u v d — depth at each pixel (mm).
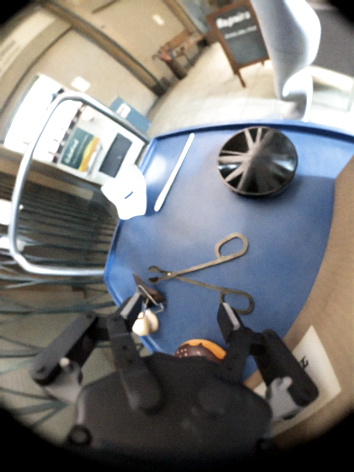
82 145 1194
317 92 455
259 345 54
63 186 1642
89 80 1231
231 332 72
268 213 147
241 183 155
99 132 1270
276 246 132
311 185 115
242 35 437
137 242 296
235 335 62
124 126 286
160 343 192
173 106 1685
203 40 1761
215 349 118
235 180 161
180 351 133
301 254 111
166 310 205
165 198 270
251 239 154
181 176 256
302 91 154
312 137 114
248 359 104
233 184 162
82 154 1241
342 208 72
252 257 148
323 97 428
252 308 129
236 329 72
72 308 358
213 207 198
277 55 80
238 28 383
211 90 1242
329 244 86
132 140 1628
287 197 134
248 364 100
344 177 69
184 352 127
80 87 1205
